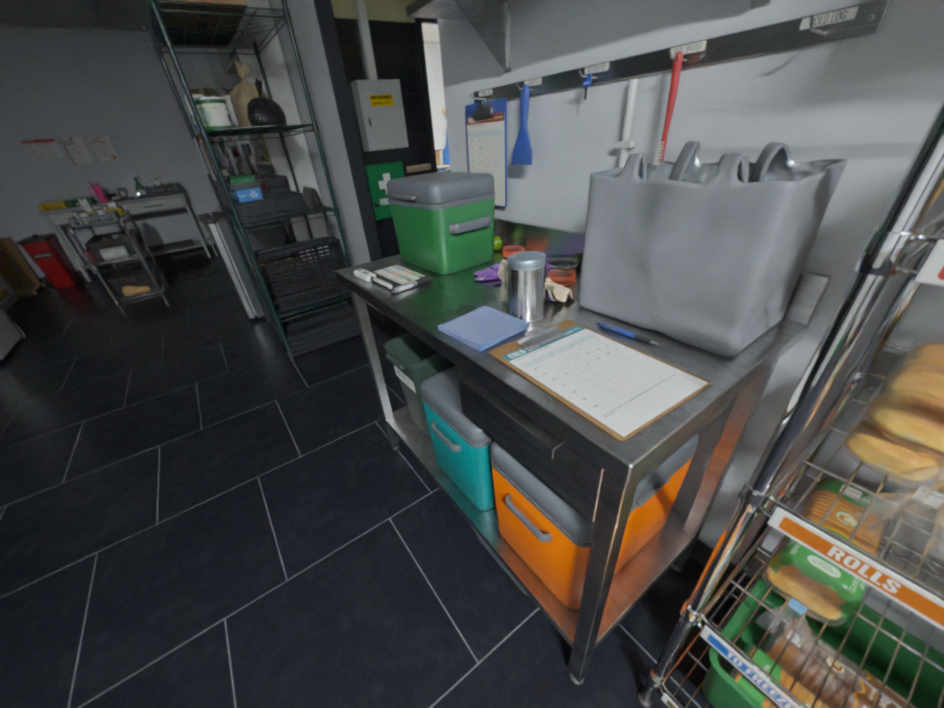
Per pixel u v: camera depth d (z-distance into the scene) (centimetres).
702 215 60.2
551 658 104.6
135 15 414.2
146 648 115.1
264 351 280.1
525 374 66.6
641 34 81.6
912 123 56.8
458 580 124.9
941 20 51.7
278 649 111.9
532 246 127.8
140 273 419.7
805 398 41.0
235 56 259.4
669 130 84.0
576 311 87.9
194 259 555.1
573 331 78.7
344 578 128.6
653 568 103.8
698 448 108.1
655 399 57.7
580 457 60.4
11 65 416.7
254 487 166.9
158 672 109.4
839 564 44.0
